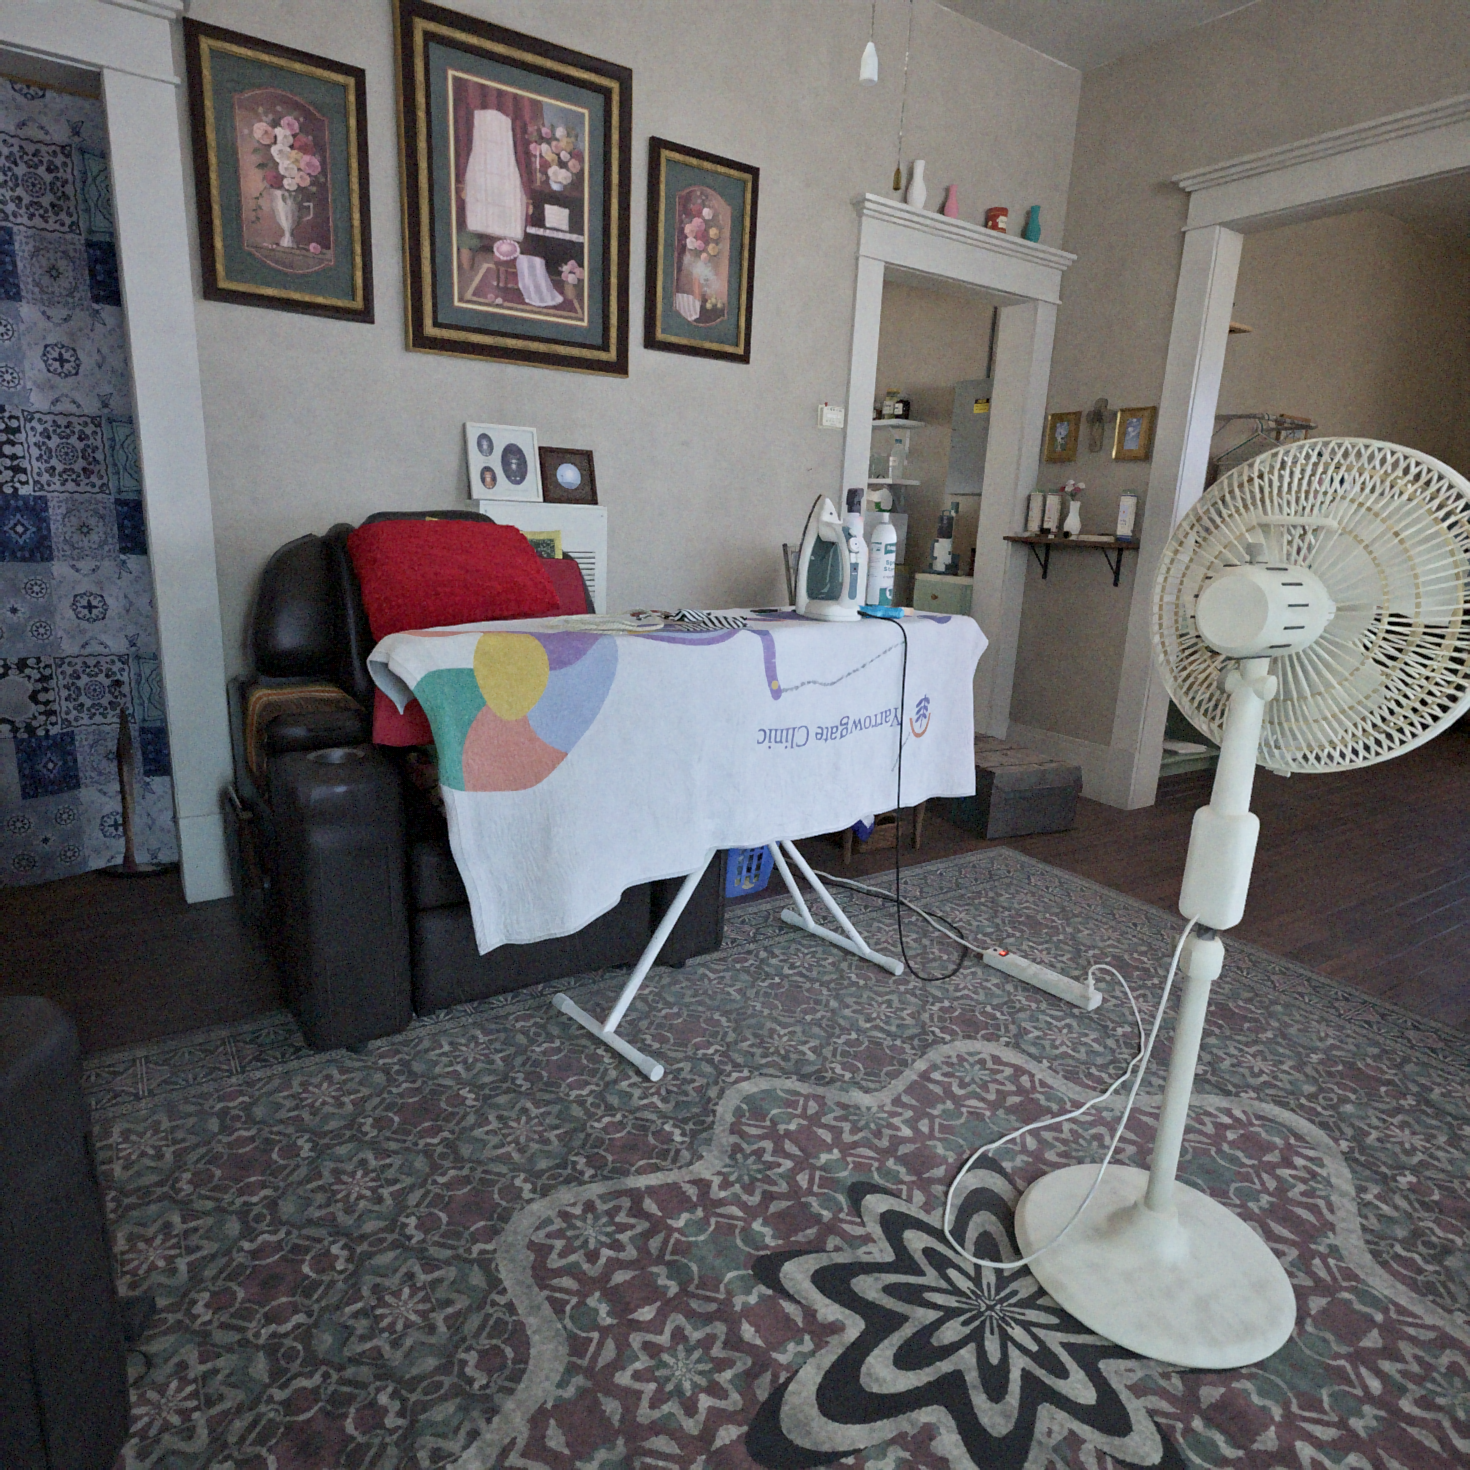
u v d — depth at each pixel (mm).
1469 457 6181
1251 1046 2126
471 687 1528
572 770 1614
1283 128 3174
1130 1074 1994
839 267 3344
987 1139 1762
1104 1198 1562
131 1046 1926
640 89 2817
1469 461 6183
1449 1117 1897
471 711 1539
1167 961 2529
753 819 1896
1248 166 3221
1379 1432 1218
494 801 1596
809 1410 1211
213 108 2248
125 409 2476
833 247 3312
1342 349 5302
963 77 3454
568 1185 1591
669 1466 1132
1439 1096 1968
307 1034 1836
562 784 1612
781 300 3245
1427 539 1183
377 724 1789
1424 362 5860
